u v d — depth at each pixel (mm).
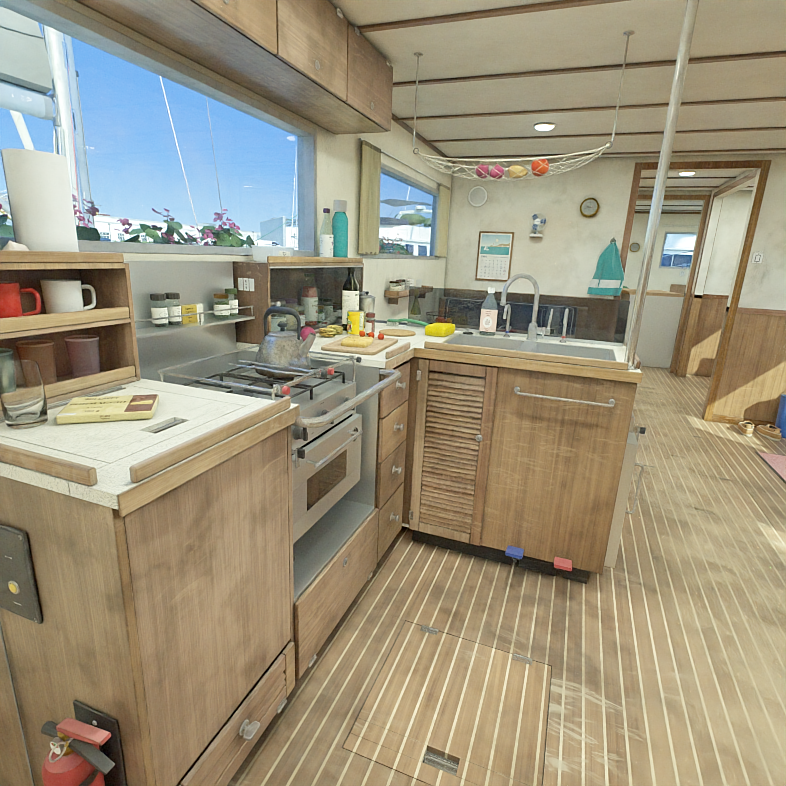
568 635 1683
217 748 1025
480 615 1759
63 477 730
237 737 1103
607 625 1738
